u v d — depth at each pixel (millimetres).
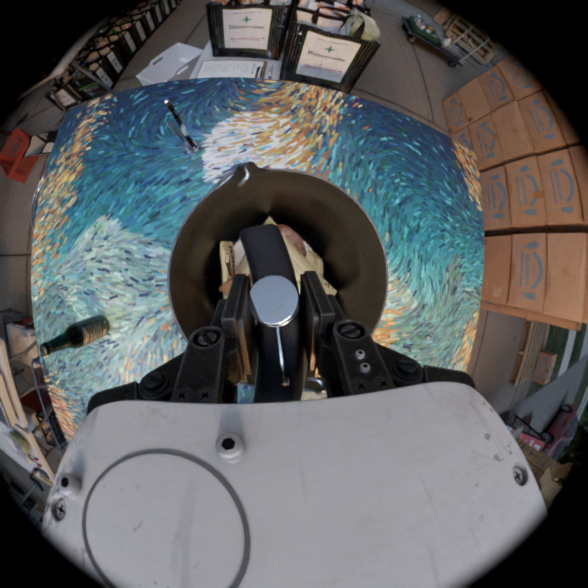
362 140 511
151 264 484
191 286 355
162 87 399
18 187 910
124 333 494
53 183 384
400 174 540
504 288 1106
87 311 468
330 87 706
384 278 334
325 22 411
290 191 349
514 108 619
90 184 417
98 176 419
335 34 389
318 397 595
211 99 435
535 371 2050
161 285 495
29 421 913
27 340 870
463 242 604
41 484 1289
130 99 387
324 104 480
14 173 739
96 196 428
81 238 437
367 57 476
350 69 567
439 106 1405
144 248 475
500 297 1141
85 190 417
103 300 473
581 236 439
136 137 420
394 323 598
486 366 1913
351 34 387
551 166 537
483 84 789
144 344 506
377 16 1096
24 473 1205
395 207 552
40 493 1290
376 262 346
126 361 504
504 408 2213
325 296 84
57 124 897
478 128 1067
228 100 443
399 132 521
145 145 431
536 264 819
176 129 432
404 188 548
